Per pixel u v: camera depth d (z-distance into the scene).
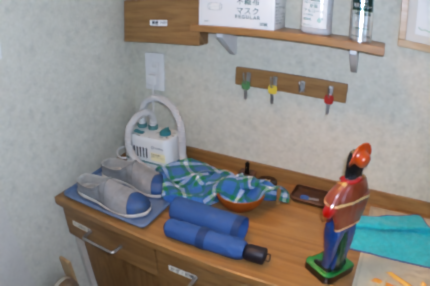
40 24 0.729
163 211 0.868
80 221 0.907
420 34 0.689
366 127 0.850
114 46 0.998
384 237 0.764
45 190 0.866
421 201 0.837
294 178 0.987
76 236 0.955
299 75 0.874
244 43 0.912
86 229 0.908
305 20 0.740
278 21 0.781
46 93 0.807
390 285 0.623
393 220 0.825
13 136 0.736
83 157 0.986
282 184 0.998
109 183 0.844
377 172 0.879
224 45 0.880
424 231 0.758
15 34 0.671
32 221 0.834
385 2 0.707
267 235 0.792
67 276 0.907
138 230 0.794
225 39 0.852
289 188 0.979
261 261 0.680
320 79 0.849
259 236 0.789
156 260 0.820
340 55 0.811
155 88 1.087
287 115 0.938
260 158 1.026
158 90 1.095
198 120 1.071
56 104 0.848
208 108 1.039
